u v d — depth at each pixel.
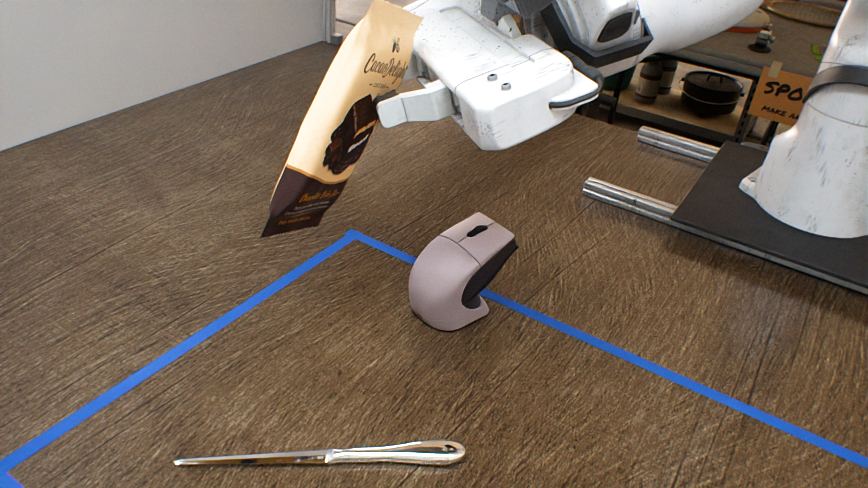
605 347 0.707
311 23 1.367
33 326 0.666
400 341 0.690
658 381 0.673
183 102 1.113
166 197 0.875
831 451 0.617
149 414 0.590
